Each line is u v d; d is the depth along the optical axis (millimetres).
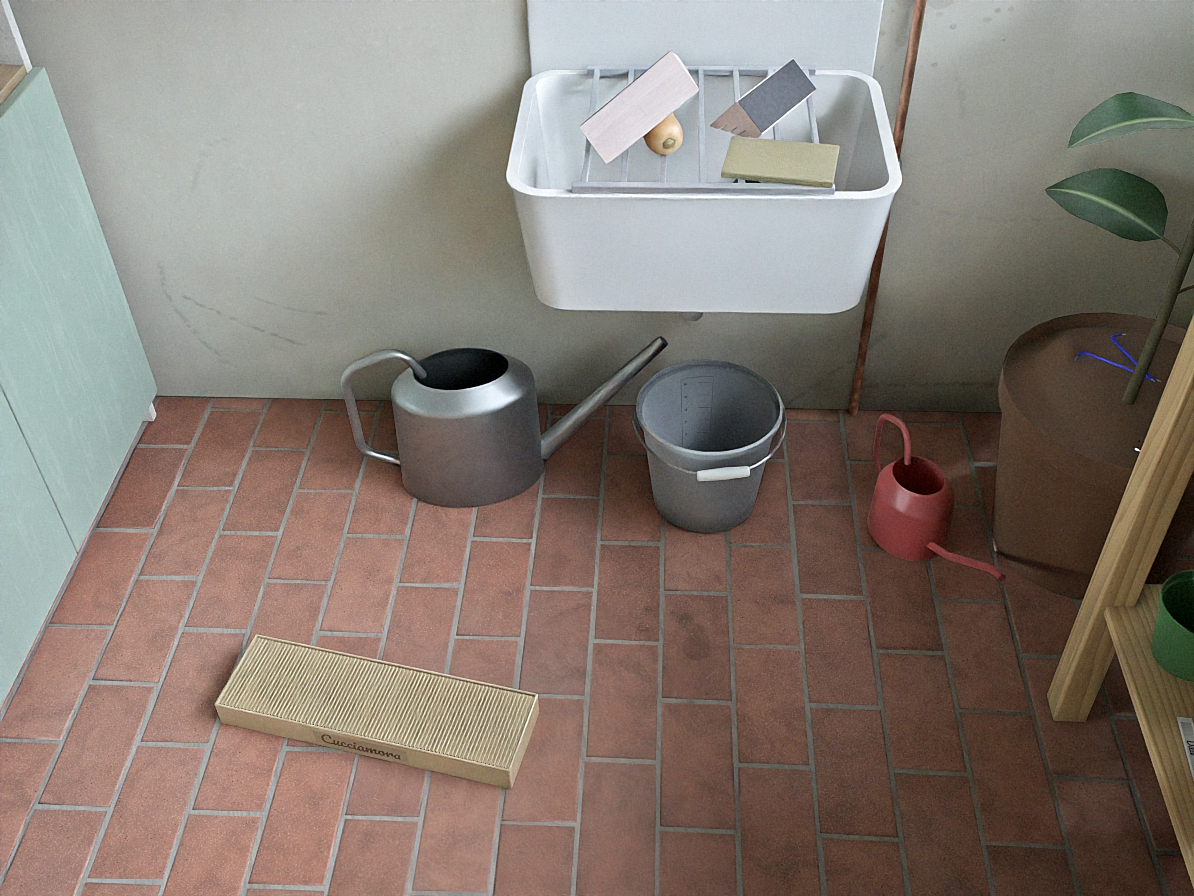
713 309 1698
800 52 1778
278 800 1688
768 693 1796
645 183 1557
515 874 1600
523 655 1857
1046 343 1904
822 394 2228
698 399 2073
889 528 1959
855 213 1563
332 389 2289
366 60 1841
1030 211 1949
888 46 1780
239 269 2115
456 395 1950
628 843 1628
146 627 1916
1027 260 2011
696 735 1746
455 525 2059
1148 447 1429
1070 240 1981
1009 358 1873
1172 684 1487
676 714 1773
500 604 1931
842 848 1616
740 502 1991
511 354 2207
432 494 2075
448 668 1845
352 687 1768
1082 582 1873
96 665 1867
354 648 1875
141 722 1788
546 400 2276
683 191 1553
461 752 1687
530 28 1778
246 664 1806
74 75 1888
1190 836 1343
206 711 1799
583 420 2083
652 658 1847
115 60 1867
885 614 1899
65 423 1898
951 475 2118
